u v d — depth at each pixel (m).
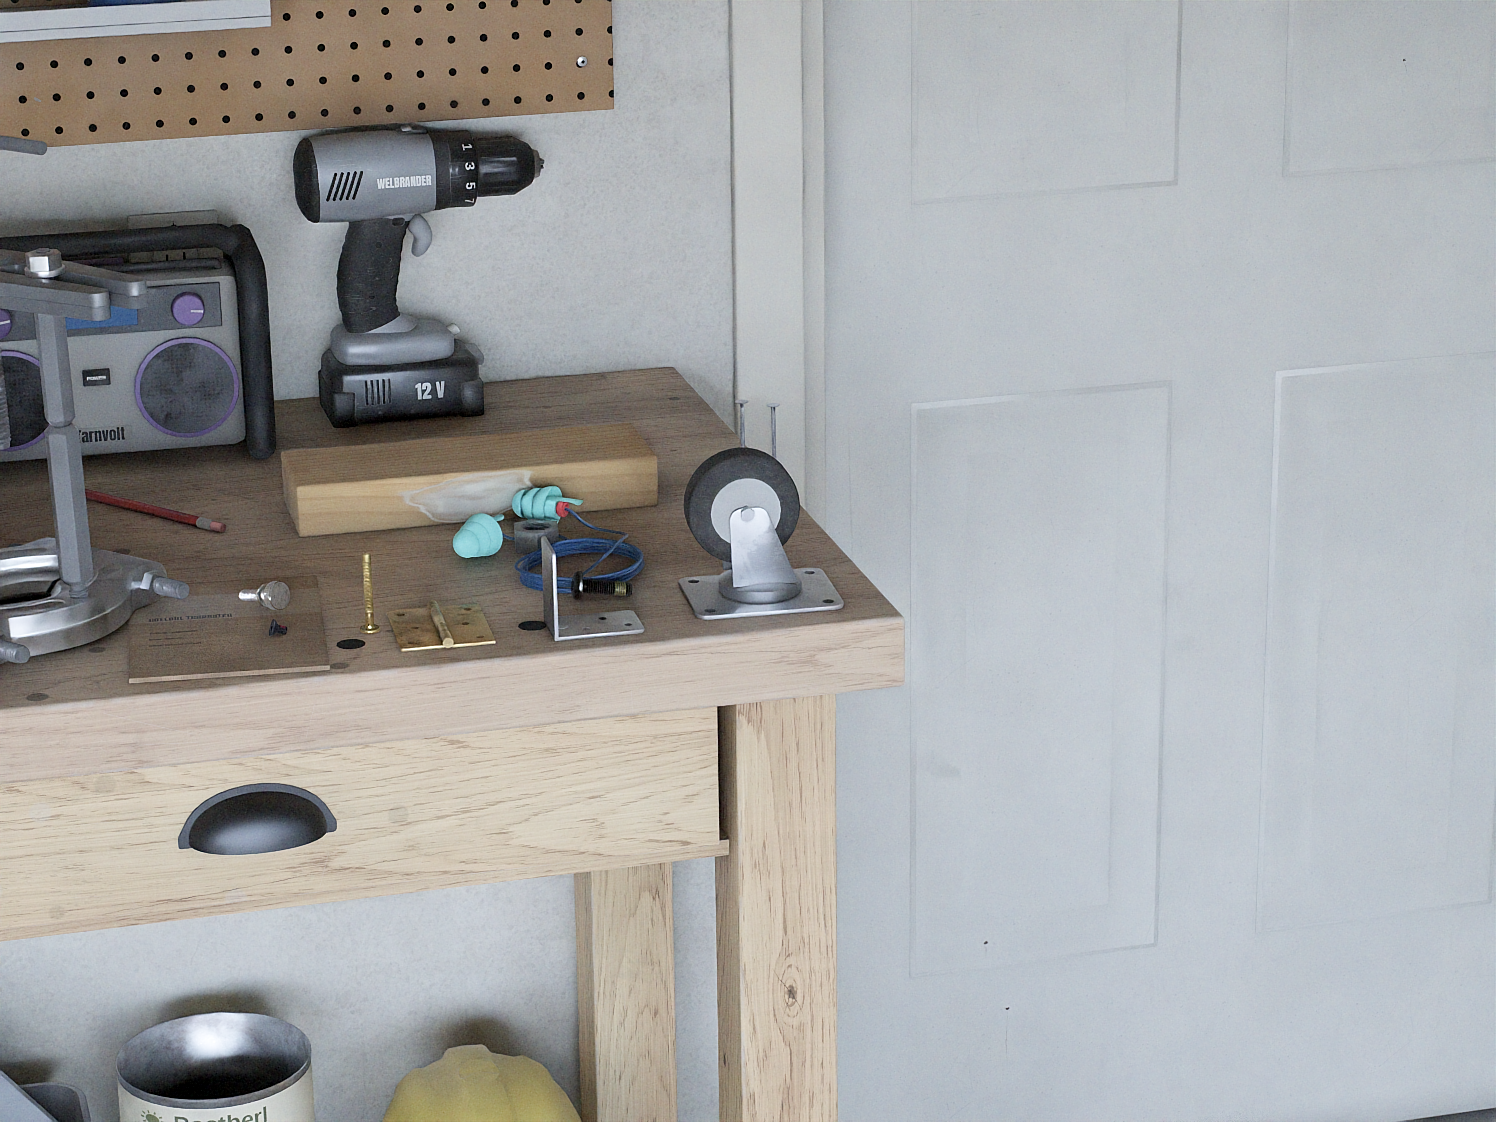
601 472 2.584
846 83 3.087
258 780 2.351
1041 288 3.193
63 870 2.335
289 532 2.557
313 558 2.502
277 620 2.372
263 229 2.836
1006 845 3.354
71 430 2.295
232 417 2.708
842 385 3.172
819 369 2.994
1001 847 3.354
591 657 2.324
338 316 2.874
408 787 2.380
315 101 2.789
